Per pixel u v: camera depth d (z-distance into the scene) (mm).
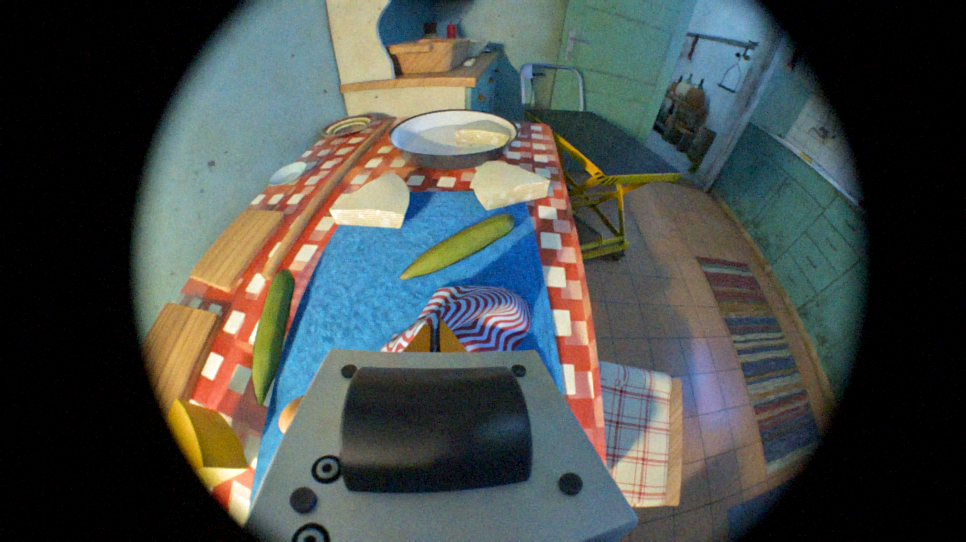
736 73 1912
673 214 1788
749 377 928
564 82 1457
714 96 2372
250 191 419
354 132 602
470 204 419
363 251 337
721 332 1113
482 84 907
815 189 975
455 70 745
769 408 806
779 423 745
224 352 315
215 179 321
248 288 280
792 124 1360
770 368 950
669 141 2978
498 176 420
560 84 1469
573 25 1153
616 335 1096
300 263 353
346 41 540
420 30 1092
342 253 332
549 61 1485
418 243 354
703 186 2112
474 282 318
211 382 275
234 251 305
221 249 305
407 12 888
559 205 488
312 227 502
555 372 250
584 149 907
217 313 246
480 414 53
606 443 439
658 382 512
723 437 757
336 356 82
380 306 285
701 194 2101
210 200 318
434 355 95
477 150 556
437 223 383
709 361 1005
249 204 423
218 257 293
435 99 710
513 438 50
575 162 1969
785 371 927
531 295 311
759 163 1438
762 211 1469
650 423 463
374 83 647
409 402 51
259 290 311
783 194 1257
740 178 1693
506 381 63
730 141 1681
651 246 1511
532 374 91
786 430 714
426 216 393
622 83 1440
